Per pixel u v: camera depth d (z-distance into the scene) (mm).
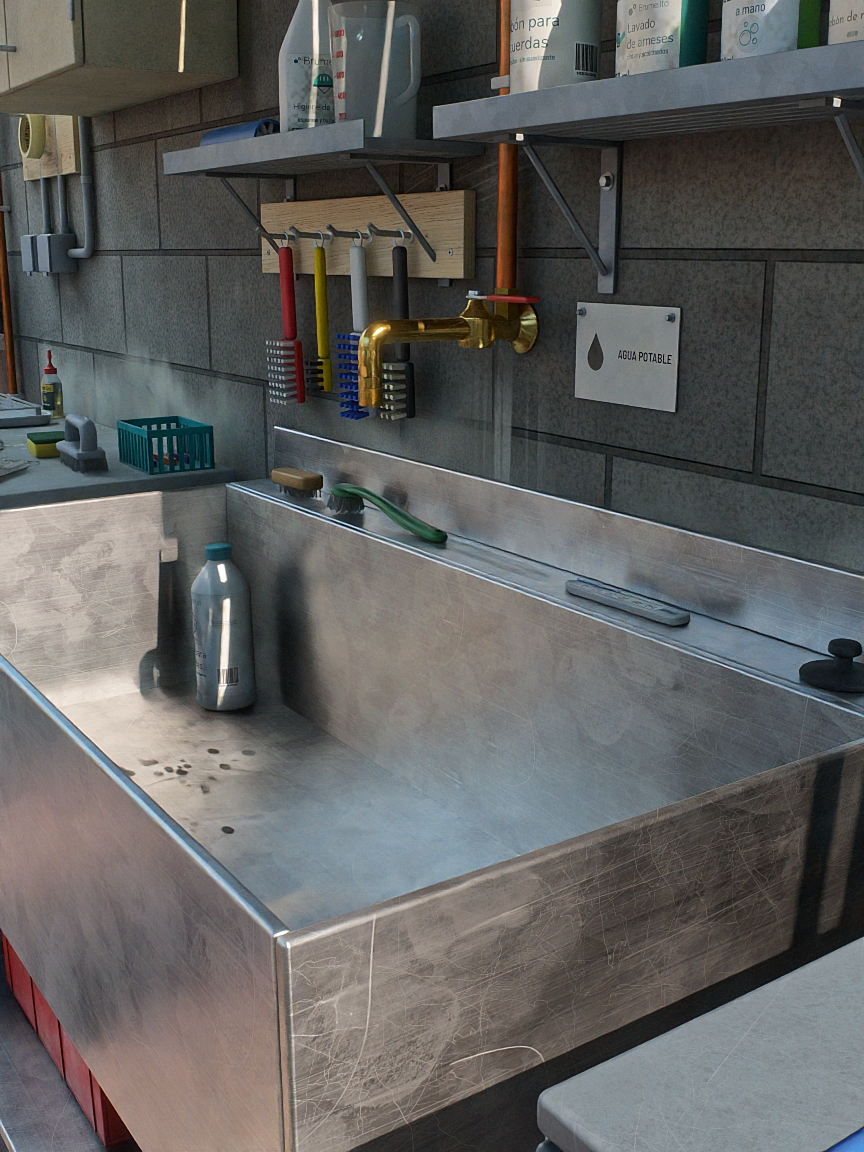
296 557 1692
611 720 1186
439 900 678
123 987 880
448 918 685
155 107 2118
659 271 1185
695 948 818
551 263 1315
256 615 1829
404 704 1508
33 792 1012
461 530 1509
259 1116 692
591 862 741
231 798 1487
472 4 1359
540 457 1380
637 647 1140
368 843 1375
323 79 1472
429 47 1437
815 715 976
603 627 1176
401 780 1539
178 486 1932
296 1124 656
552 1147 530
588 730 1218
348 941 648
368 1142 689
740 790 809
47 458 2088
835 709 958
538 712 1283
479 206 1403
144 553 1805
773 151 1050
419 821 1429
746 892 837
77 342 2636
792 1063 546
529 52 1105
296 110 1473
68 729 906
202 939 724
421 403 1563
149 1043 848
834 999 594
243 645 1751
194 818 1434
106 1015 930
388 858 1341
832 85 804
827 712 965
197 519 1841
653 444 1227
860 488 1029
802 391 1064
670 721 1117
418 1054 695
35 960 1104
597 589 1246
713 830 801
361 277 1568
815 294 1037
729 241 1107
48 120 2540
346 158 1363
